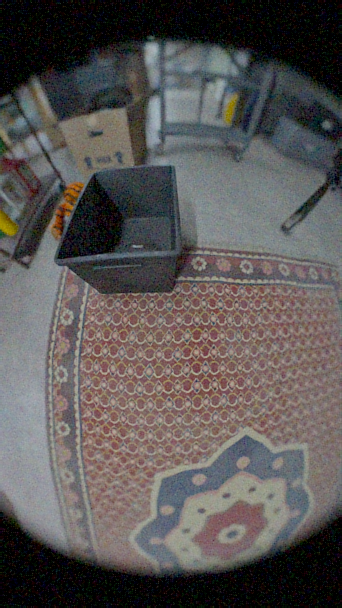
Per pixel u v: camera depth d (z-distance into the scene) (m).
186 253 0.551
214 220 0.612
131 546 0.224
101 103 0.432
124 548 0.217
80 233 0.355
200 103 0.621
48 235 0.593
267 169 0.810
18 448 0.329
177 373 0.437
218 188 0.688
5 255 0.407
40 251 0.566
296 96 0.512
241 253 0.558
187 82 3.372
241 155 0.761
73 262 0.270
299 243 0.601
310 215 0.679
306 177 0.850
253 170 0.784
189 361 0.448
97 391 0.415
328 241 0.626
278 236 0.604
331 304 0.507
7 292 0.509
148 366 0.442
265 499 0.291
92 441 0.366
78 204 0.324
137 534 0.249
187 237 0.580
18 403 0.385
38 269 0.539
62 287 0.509
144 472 0.341
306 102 0.473
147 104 1.555
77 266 0.305
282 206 0.678
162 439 0.378
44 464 0.324
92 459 0.346
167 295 0.504
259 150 0.930
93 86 0.430
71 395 0.406
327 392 0.404
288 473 0.319
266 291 0.515
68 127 0.369
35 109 1.736
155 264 0.321
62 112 0.539
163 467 0.349
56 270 0.537
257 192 0.700
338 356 0.443
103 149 0.508
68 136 0.408
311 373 0.429
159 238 0.566
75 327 0.469
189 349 0.458
